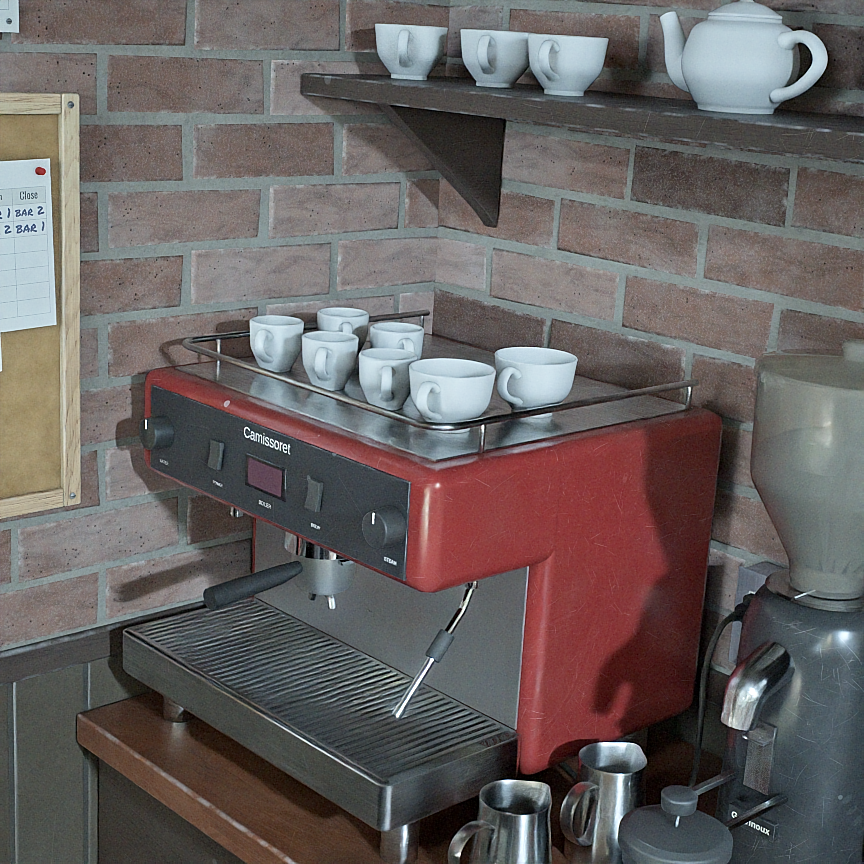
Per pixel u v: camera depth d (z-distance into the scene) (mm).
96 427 1792
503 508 1495
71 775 1878
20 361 1684
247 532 1985
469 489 1456
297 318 1789
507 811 1533
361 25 1919
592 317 1906
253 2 1805
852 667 1425
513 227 1982
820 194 1642
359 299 2020
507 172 1977
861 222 1611
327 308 1860
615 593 1649
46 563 1788
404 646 1734
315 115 1907
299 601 1870
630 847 1309
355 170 1965
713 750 1851
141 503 1862
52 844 1882
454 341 2002
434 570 1452
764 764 1465
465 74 2006
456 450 1495
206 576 1952
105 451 1811
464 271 2061
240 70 1816
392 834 1558
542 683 1601
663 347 1827
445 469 1445
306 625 1860
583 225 1893
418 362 1581
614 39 1819
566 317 1938
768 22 1504
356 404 1529
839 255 1637
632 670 1702
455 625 1556
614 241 1861
